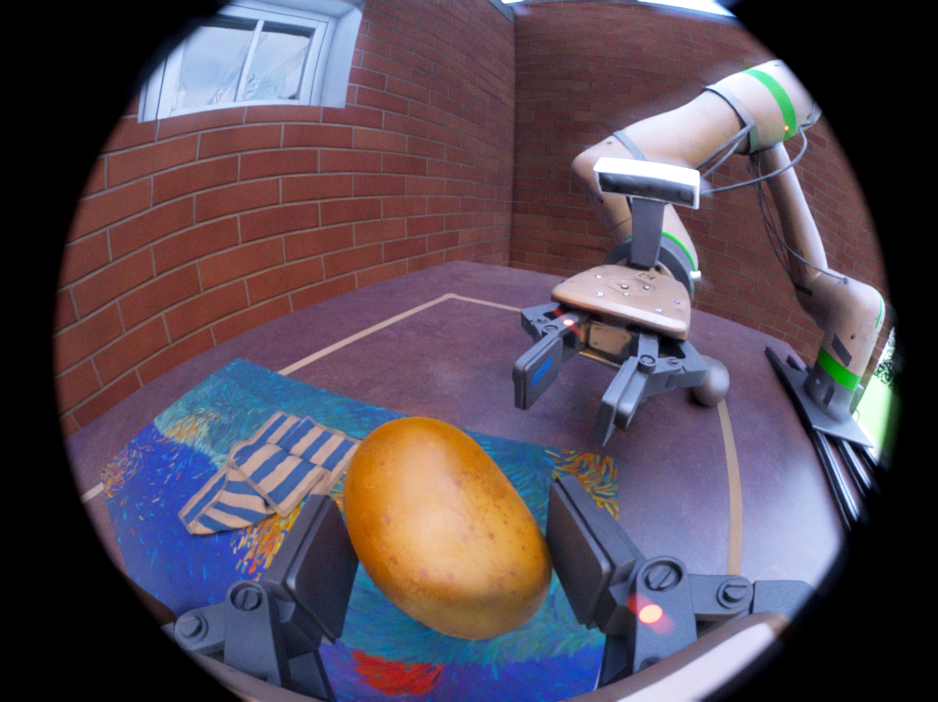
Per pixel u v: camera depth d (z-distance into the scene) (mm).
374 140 728
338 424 297
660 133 242
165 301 357
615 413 128
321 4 306
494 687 80
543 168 1484
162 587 60
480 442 286
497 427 312
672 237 254
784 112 104
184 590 73
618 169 190
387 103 700
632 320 173
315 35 419
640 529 188
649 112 1023
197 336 452
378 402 343
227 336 528
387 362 428
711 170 222
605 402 122
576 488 72
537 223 1643
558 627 121
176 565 88
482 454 93
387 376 395
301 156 553
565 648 104
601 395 365
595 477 242
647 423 310
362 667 85
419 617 55
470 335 519
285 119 459
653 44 724
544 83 1221
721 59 516
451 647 110
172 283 365
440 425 94
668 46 677
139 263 268
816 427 198
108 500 83
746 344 533
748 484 195
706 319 675
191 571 94
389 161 812
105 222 150
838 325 189
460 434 95
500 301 692
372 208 824
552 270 1714
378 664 90
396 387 373
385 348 467
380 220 869
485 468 87
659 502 209
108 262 186
